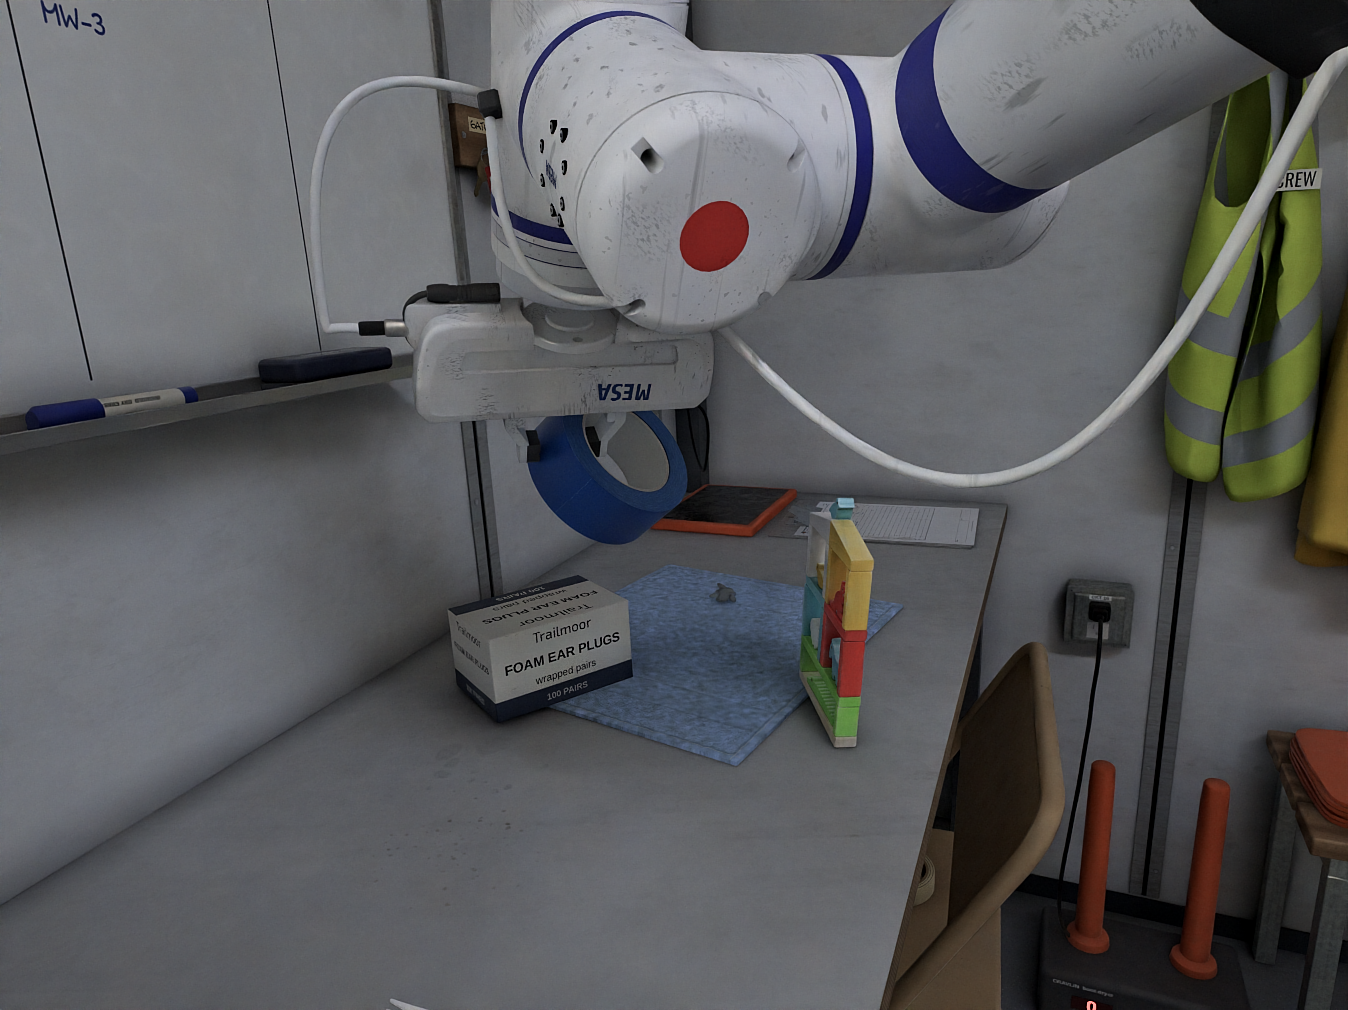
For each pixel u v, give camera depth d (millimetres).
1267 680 1475
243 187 785
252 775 808
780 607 1132
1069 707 1621
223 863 685
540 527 1306
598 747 826
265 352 818
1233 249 279
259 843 707
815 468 1698
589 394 590
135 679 737
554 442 625
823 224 380
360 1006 542
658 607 1152
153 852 703
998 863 834
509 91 429
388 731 875
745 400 1719
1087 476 1505
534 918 609
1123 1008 1395
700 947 575
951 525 1443
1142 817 1617
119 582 719
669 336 565
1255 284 1297
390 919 615
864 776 758
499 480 1202
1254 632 1464
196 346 753
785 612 1114
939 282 1519
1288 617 1438
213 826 733
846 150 370
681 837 688
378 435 982
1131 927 1511
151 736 754
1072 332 1456
